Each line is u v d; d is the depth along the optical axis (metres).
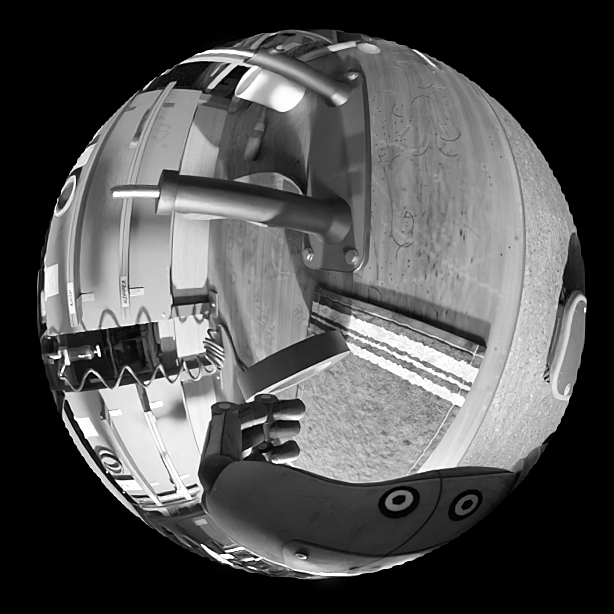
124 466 0.379
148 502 0.392
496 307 0.155
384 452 0.240
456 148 0.154
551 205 0.455
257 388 0.188
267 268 0.378
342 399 0.283
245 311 0.445
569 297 0.387
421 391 0.206
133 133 0.292
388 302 0.232
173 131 0.371
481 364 0.166
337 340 0.216
